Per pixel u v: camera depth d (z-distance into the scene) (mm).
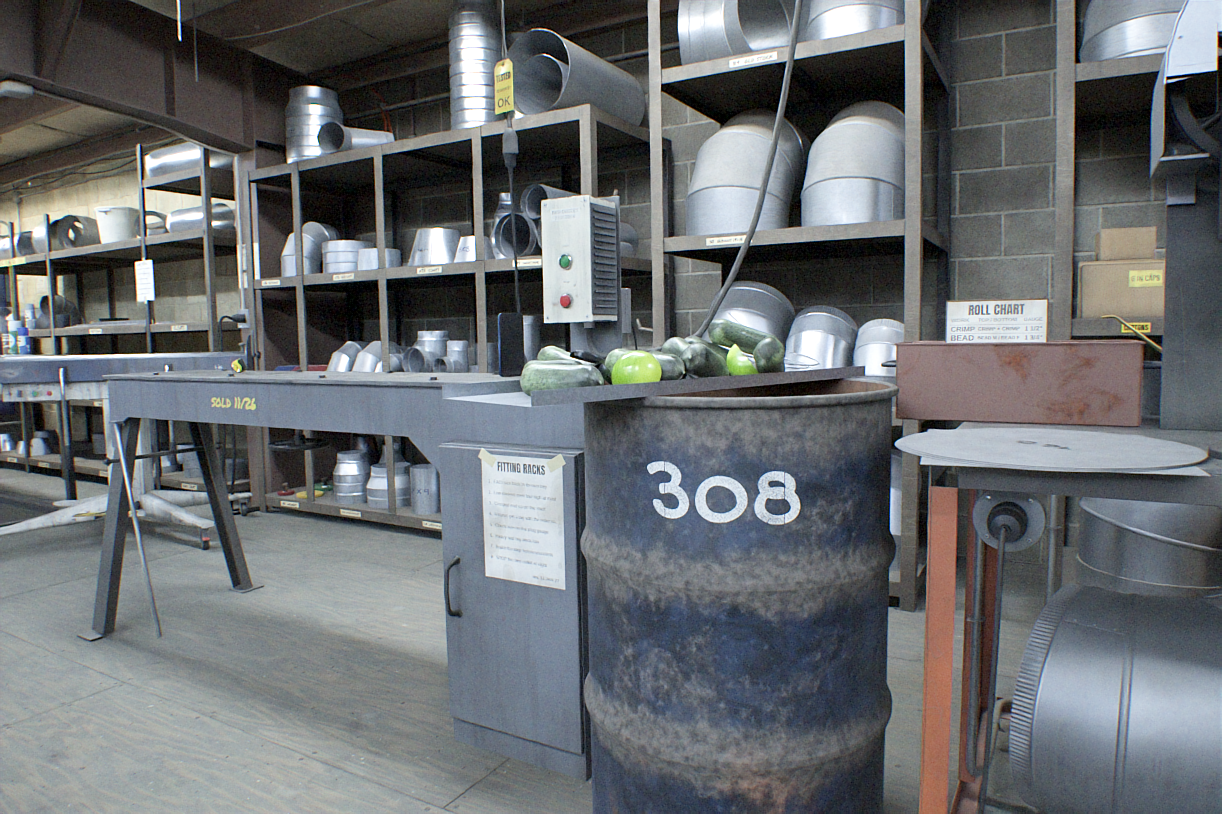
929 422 3401
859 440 1253
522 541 1740
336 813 1617
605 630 1371
